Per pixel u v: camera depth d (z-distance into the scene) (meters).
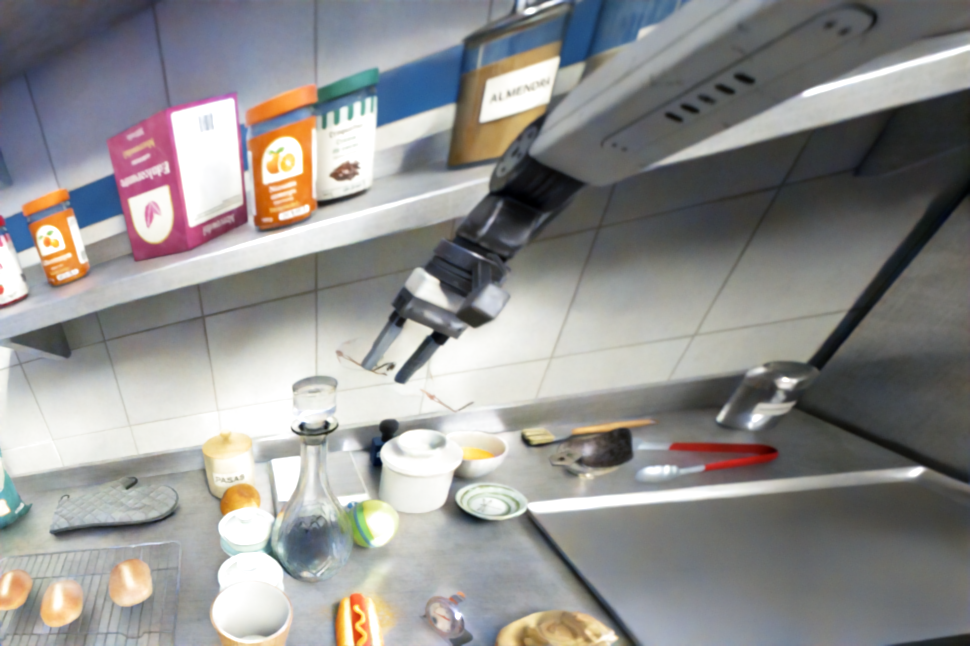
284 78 0.522
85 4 0.435
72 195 0.671
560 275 0.596
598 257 0.570
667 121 0.217
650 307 0.594
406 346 0.721
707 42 0.179
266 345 0.778
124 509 0.917
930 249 0.452
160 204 0.511
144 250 0.573
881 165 0.427
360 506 0.637
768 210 0.493
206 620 0.673
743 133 0.309
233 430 0.919
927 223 0.462
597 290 0.597
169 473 1.017
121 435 0.991
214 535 0.811
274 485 0.827
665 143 0.230
